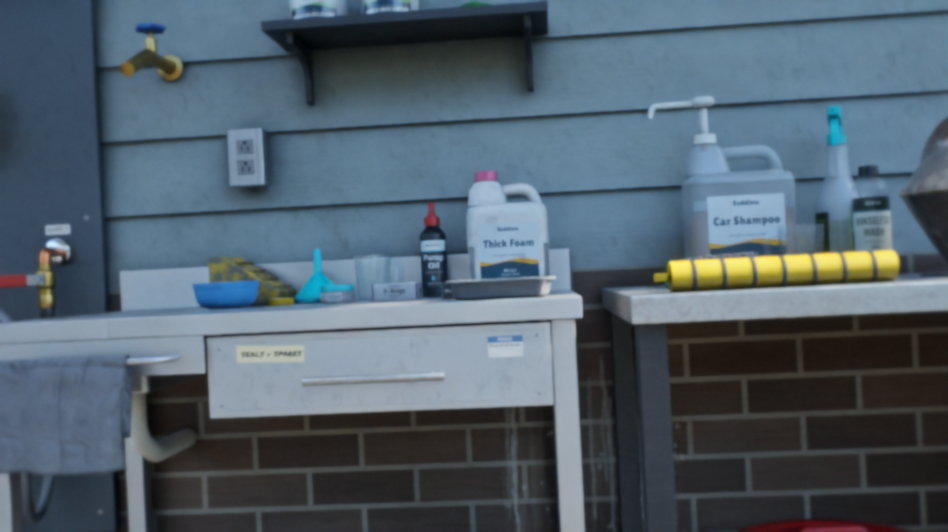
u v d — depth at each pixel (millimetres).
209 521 1879
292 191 1869
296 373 1347
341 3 1741
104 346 1359
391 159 1858
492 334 1326
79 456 1313
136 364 1356
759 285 1258
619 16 1822
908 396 1779
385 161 1859
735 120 1811
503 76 1842
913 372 1778
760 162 1802
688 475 1809
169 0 1895
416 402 1334
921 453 1777
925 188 1366
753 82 1803
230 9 1884
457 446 1842
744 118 1810
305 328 1335
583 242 1828
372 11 1713
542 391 1321
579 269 1825
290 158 1874
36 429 1310
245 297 1625
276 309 1419
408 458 1850
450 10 1672
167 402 1886
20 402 1320
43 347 1366
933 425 1775
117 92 1901
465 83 1847
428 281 1757
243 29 1879
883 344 1782
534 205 1710
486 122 1849
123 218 1904
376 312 1328
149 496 1861
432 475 1846
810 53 1799
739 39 1811
